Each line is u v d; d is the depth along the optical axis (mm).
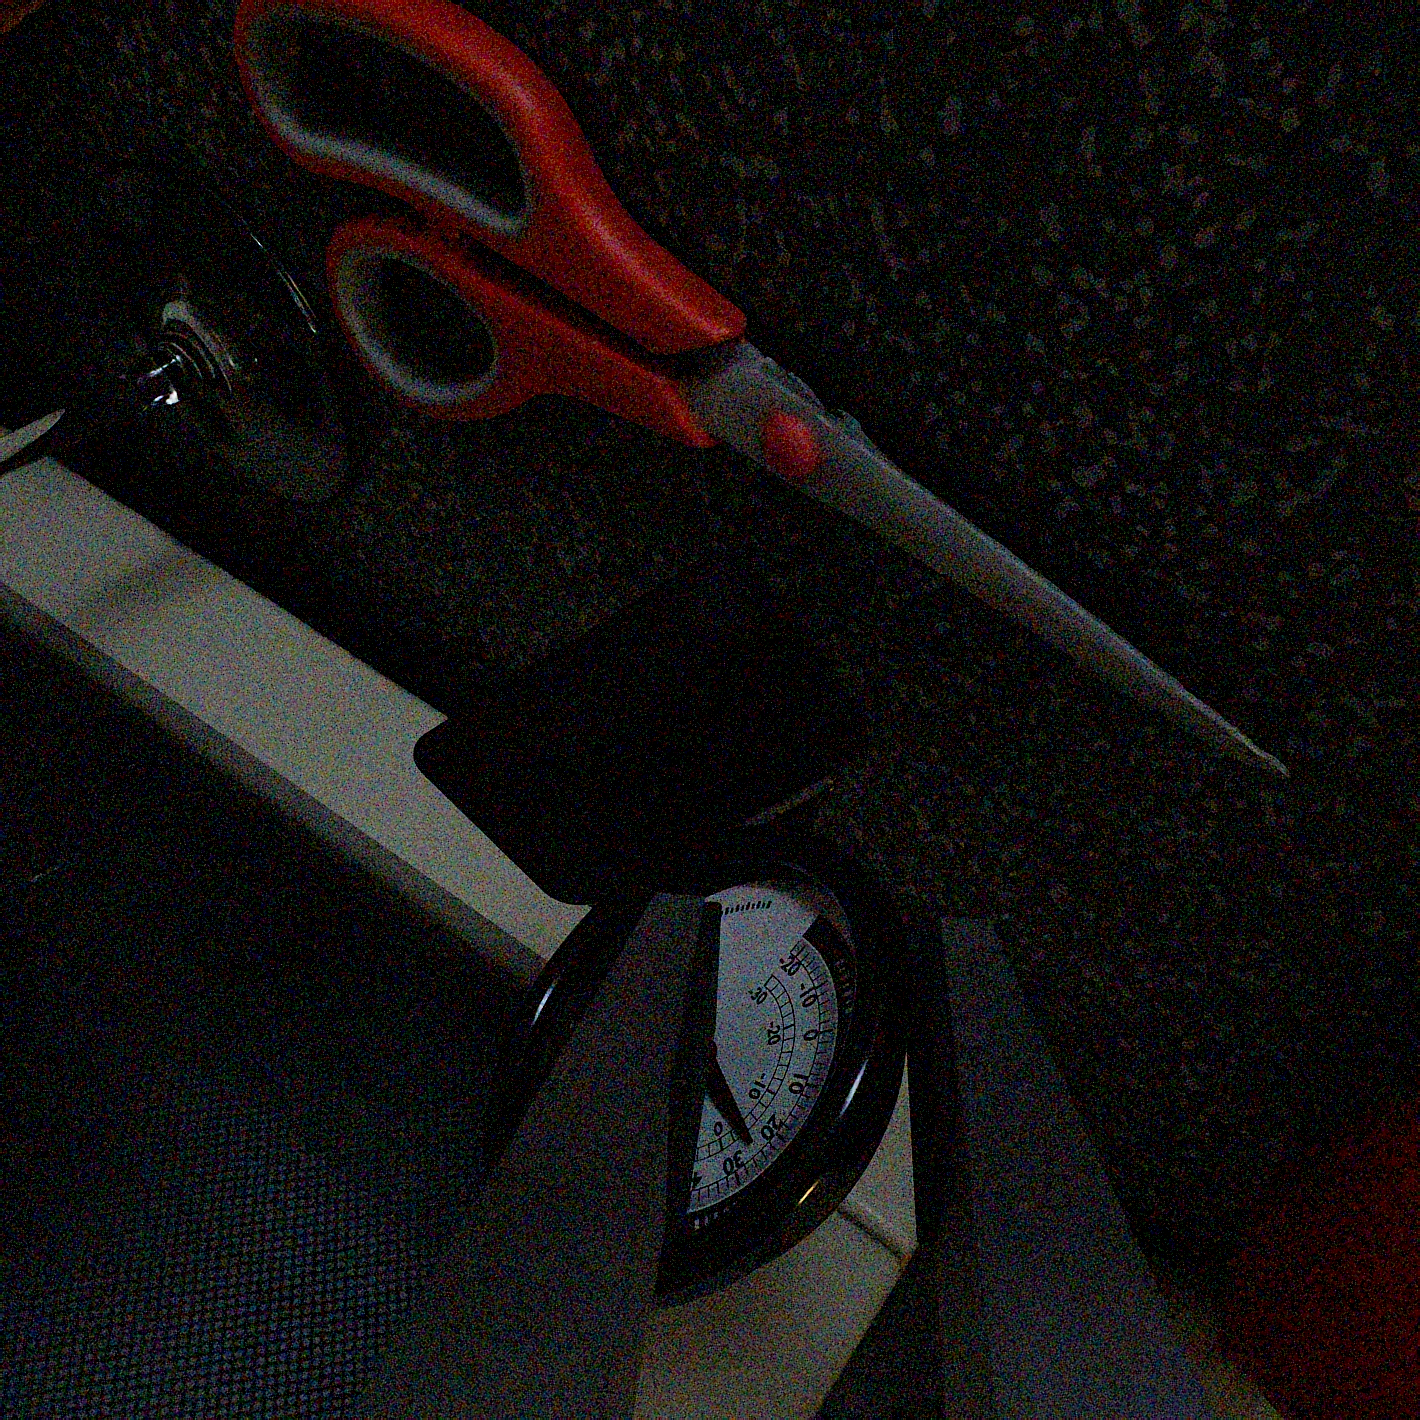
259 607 341
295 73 235
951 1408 114
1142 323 180
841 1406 531
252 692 324
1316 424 175
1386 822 207
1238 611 199
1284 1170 218
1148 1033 273
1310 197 159
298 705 324
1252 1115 271
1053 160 173
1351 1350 194
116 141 286
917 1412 486
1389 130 150
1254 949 241
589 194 211
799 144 193
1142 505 197
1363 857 214
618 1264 102
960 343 198
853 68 181
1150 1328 100
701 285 214
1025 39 166
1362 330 165
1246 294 170
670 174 209
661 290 211
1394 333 163
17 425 400
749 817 191
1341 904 223
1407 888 213
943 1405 467
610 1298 99
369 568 336
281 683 327
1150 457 191
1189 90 159
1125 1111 295
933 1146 126
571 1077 121
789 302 211
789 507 238
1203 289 172
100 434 374
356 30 212
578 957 174
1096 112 167
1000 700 238
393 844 304
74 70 279
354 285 254
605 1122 116
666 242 218
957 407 205
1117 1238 108
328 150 232
